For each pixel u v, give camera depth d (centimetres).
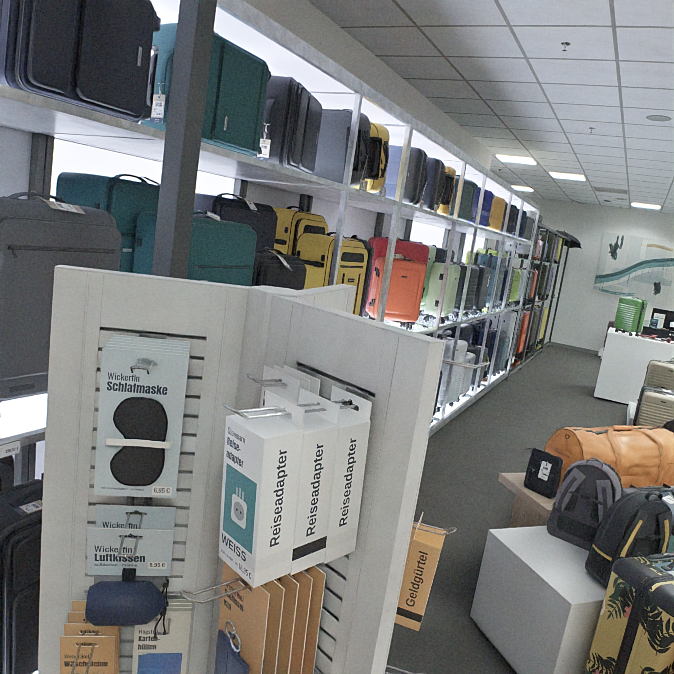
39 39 145.5
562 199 1271.2
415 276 451.2
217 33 210.0
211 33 154.9
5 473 202.6
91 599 82.6
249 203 297.1
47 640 97.6
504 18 341.4
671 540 261.8
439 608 302.8
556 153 746.9
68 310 88.1
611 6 301.1
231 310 93.6
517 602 261.0
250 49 244.7
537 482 326.5
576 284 1302.0
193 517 99.0
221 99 210.9
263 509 64.9
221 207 277.9
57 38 149.7
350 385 79.6
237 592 79.1
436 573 335.7
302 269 297.6
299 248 334.8
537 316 1122.0
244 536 67.1
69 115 156.0
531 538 282.0
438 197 435.6
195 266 221.2
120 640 101.8
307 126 273.4
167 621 98.1
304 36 365.0
